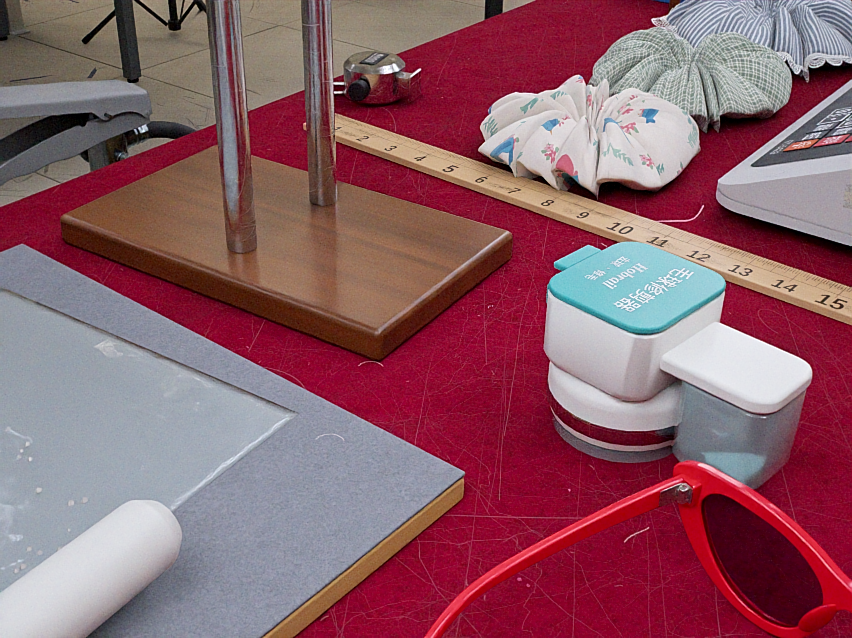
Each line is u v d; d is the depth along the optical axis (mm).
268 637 368
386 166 728
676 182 714
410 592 400
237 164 557
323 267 571
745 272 601
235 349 537
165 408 470
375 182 706
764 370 427
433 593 400
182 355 506
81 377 489
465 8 3804
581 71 899
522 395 507
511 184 695
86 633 338
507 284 596
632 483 455
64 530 404
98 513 413
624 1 1081
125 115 949
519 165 699
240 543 401
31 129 930
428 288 554
